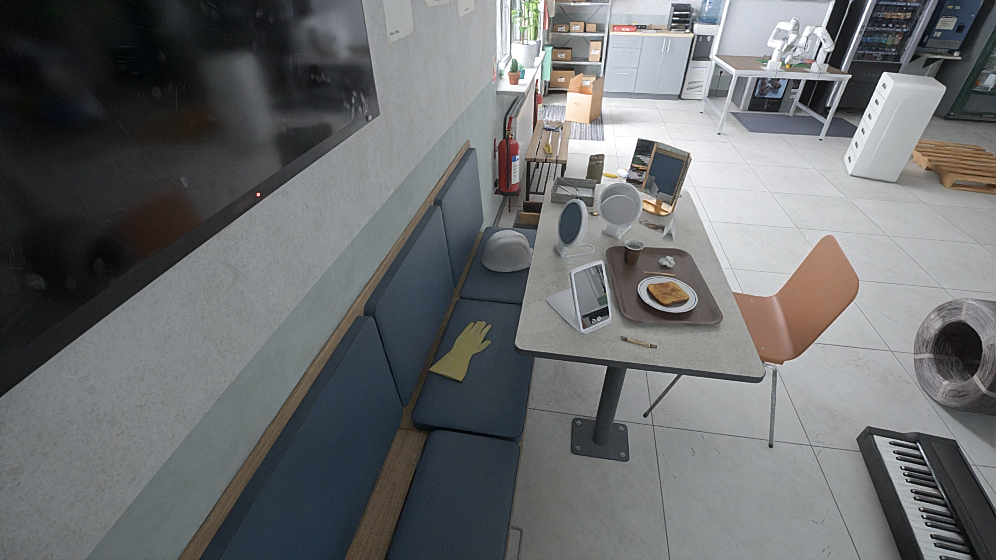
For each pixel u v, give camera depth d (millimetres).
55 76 349
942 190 3811
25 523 422
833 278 1497
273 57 610
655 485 1645
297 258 851
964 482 1495
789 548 1453
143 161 436
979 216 3408
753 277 2737
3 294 329
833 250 1550
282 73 632
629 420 1884
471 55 2040
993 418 1855
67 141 364
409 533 1093
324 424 912
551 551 1460
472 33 2017
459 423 1362
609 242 1693
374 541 1121
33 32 330
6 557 406
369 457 1122
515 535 1503
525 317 1337
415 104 1395
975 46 5212
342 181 993
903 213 3445
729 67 4789
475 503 1154
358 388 1053
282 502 783
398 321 1276
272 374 807
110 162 403
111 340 499
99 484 497
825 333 2315
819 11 4935
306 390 906
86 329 396
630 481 1660
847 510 1551
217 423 679
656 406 1943
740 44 5267
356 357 1040
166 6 440
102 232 402
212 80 510
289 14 633
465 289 1921
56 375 442
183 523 626
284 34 627
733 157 4446
